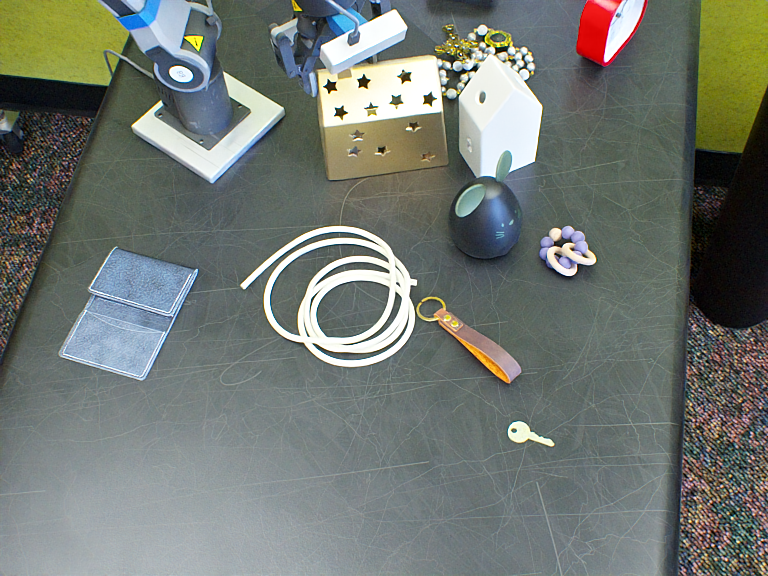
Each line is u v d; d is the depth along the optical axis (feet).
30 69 7.573
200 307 4.097
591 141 4.426
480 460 3.740
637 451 3.741
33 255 7.270
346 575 3.554
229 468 3.761
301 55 4.010
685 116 4.496
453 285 4.102
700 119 6.862
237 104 4.525
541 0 4.840
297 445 3.795
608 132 4.447
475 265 4.144
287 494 3.704
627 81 4.583
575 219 4.233
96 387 3.943
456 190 4.327
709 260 6.489
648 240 4.178
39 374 3.984
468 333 3.941
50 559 3.621
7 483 3.770
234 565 3.586
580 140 4.430
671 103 4.522
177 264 4.168
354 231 4.225
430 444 3.777
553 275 4.107
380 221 4.265
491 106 4.024
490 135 4.104
